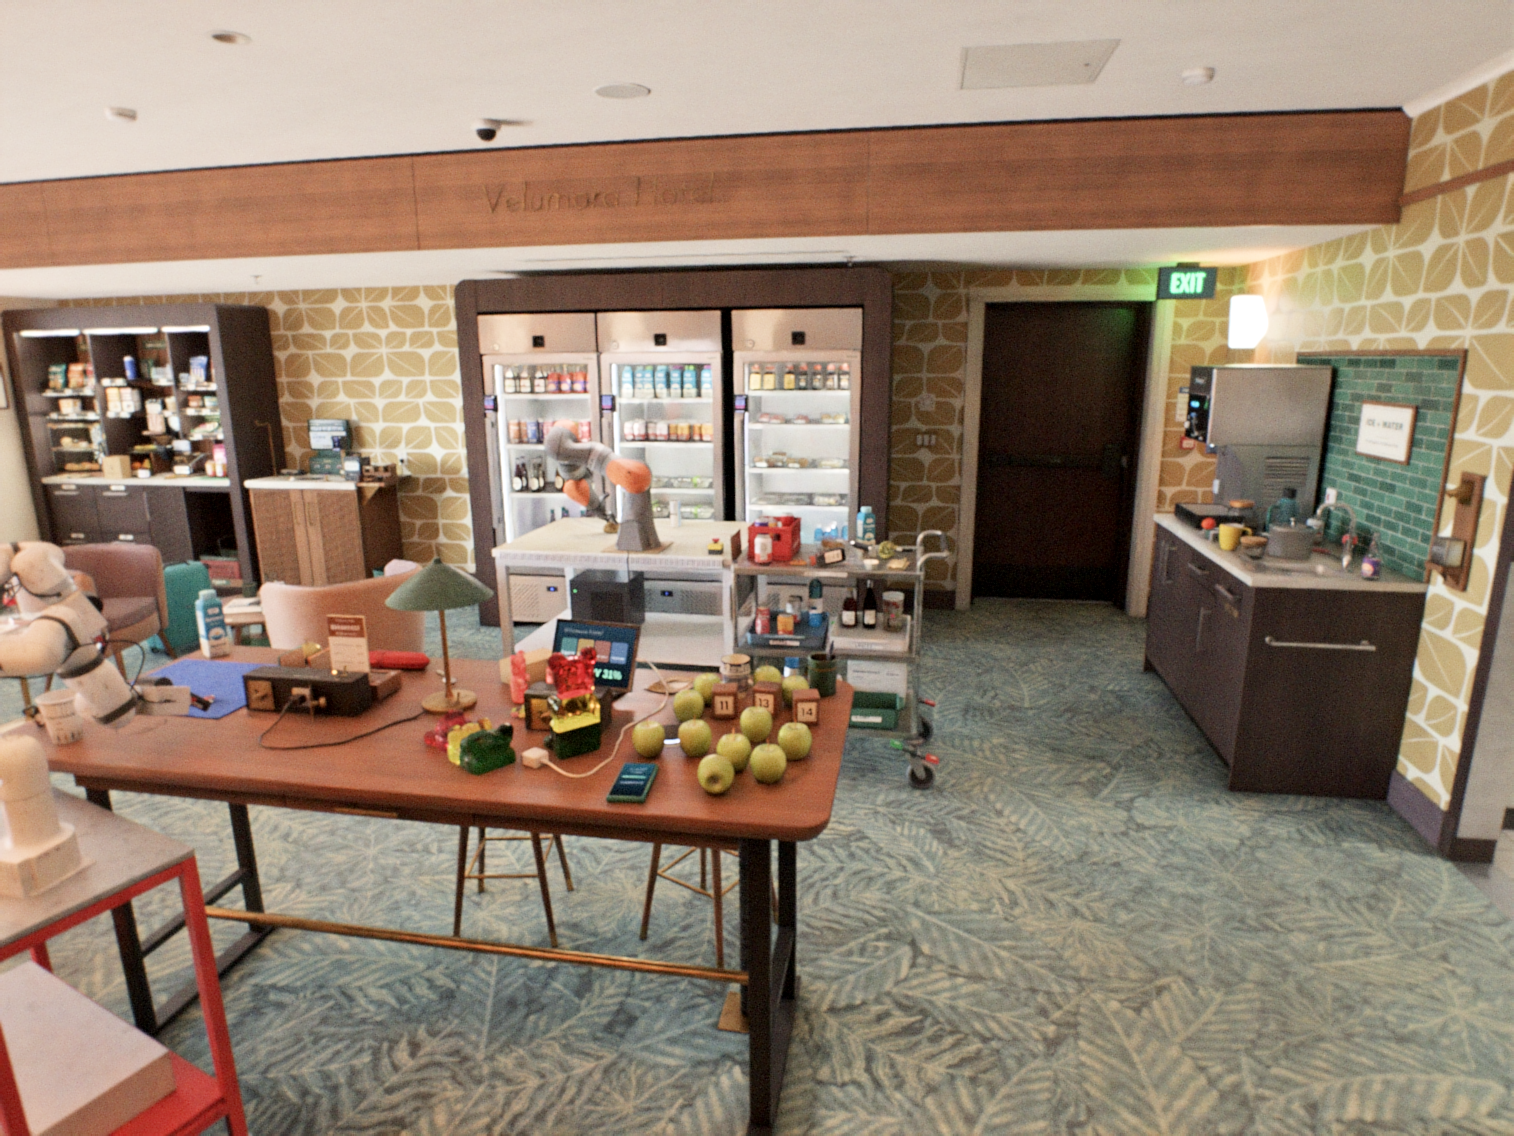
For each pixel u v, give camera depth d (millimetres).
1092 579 6498
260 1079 2220
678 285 5304
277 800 2003
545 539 4865
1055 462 6267
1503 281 2962
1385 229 3747
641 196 4152
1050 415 6289
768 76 3211
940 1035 2364
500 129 3790
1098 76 3212
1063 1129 2063
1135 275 5677
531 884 3069
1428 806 3277
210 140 3989
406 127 3846
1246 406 4224
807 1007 2474
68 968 2626
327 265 5107
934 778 3708
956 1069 2248
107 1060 1858
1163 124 3706
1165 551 4740
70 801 1971
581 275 5949
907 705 3985
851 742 4192
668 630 5144
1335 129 3598
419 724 2156
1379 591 3393
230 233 4555
